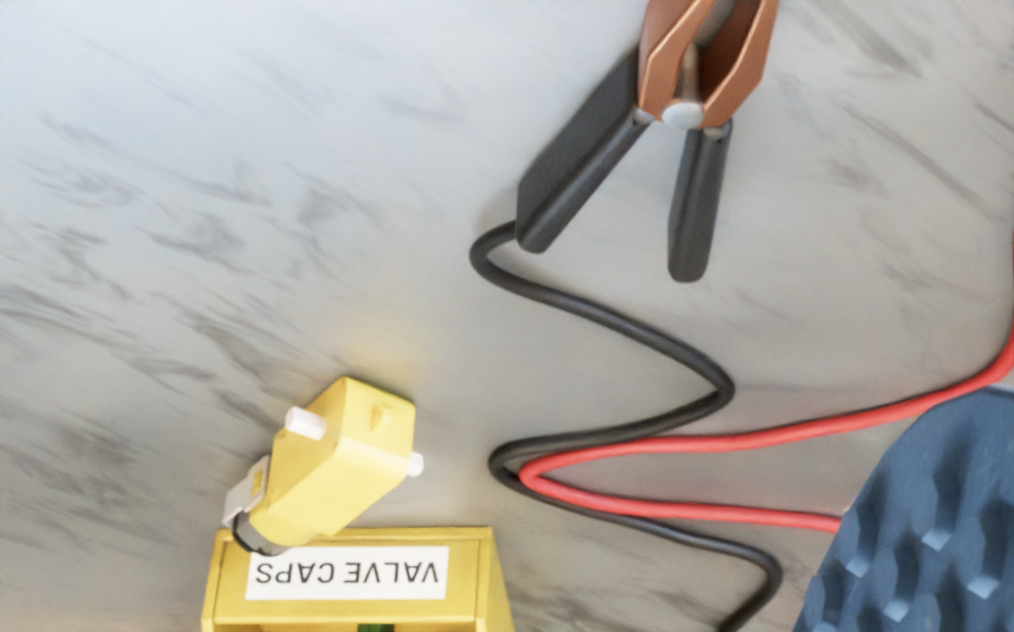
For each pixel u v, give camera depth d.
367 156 0.409
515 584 0.558
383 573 0.526
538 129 0.399
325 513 0.485
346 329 0.460
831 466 0.497
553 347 0.461
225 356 0.472
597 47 0.379
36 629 0.596
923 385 0.466
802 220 0.418
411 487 0.517
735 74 0.359
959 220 0.415
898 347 0.454
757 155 0.402
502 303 0.448
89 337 0.468
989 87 0.382
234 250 0.438
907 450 0.082
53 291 0.454
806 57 0.378
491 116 0.397
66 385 0.486
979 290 0.435
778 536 0.527
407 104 0.395
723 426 0.485
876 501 0.084
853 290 0.437
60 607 0.584
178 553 0.553
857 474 0.500
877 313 0.444
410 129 0.401
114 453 0.511
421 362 0.469
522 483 0.507
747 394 0.473
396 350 0.466
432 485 0.516
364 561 0.528
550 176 0.393
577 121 0.389
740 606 0.561
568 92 0.390
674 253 0.403
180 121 0.403
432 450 0.502
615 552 0.539
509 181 0.413
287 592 0.525
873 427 0.482
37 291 0.454
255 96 0.396
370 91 0.392
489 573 0.523
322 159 0.410
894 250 0.425
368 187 0.417
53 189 0.424
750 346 0.457
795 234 0.422
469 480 0.513
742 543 0.532
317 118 0.400
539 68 0.384
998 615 0.072
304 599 0.524
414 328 0.458
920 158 0.400
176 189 0.421
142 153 0.412
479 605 0.518
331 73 0.389
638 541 0.534
